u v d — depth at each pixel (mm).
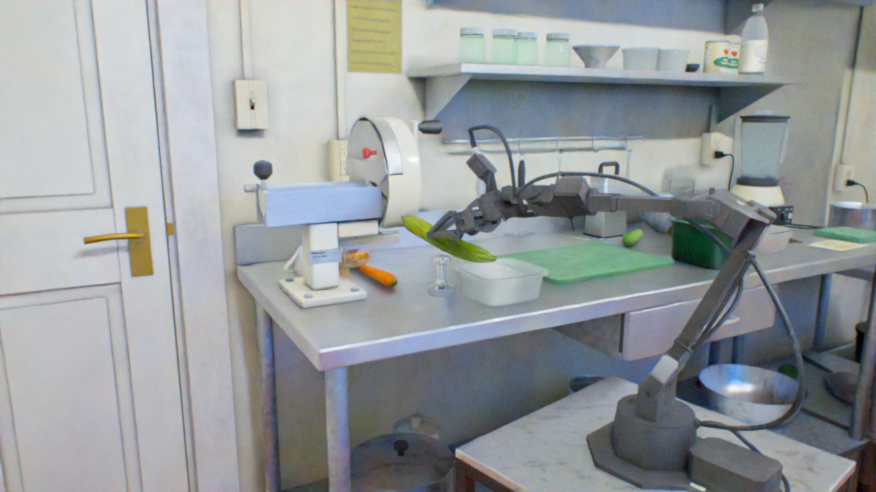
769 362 2772
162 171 1539
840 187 2826
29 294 1466
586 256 1689
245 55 1566
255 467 1797
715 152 2379
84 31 1420
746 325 1602
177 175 1538
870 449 2170
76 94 1431
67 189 1457
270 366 1656
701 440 1007
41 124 1410
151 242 1557
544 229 2070
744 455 963
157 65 1491
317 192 1292
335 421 1146
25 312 1464
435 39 1811
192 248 1586
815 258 1730
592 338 1508
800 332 2952
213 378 1673
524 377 2207
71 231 1472
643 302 1404
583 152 2143
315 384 1837
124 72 1462
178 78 1499
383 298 1349
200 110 1535
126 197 1512
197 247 1591
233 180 1621
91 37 1429
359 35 1704
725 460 949
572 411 1218
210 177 1575
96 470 1602
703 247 1607
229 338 1693
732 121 2462
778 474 929
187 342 1624
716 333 1551
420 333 1147
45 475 1549
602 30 2084
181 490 1709
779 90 2544
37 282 1459
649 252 1794
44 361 1501
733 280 948
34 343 1484
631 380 2468
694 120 2363
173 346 1629
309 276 1346
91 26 1425
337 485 1174
